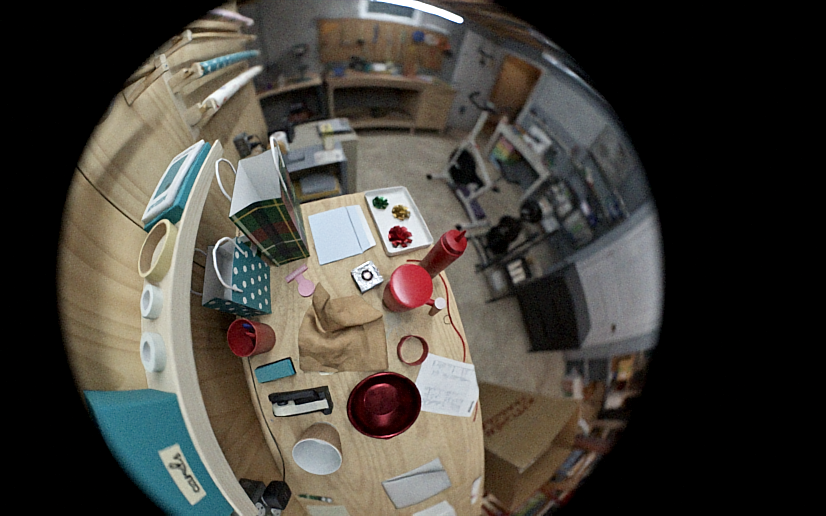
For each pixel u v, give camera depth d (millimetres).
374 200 520
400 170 1816
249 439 261
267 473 233
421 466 297
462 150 1327
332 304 342
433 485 263
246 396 338
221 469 81
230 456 176
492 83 1276
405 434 335
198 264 302
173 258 137
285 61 1013
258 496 119
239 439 232
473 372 386
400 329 421
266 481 208
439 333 419
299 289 435
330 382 376
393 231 482
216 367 277
